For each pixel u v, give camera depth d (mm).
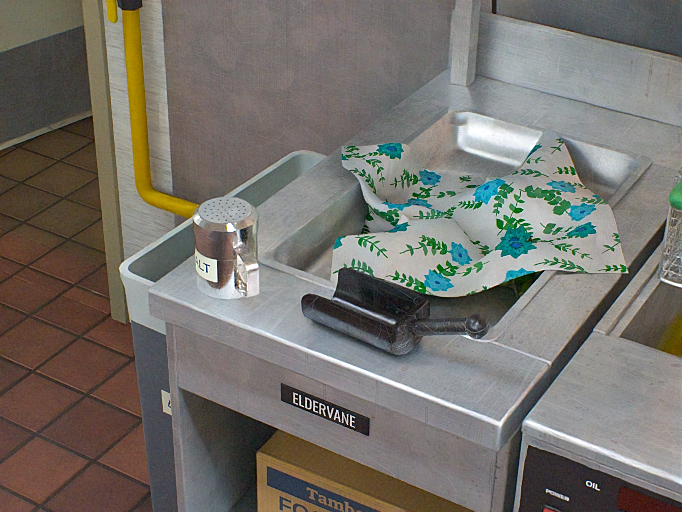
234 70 2486
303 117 2448
